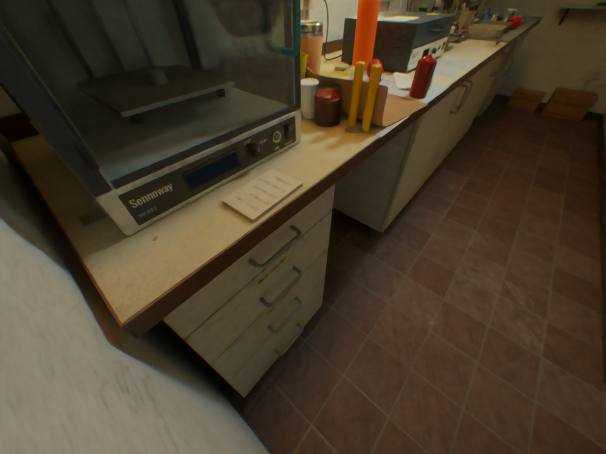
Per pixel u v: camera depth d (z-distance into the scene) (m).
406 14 1.040
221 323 0.500
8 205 0.296
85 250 0.327
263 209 0.373
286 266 0.614
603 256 1.387
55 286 0.240
